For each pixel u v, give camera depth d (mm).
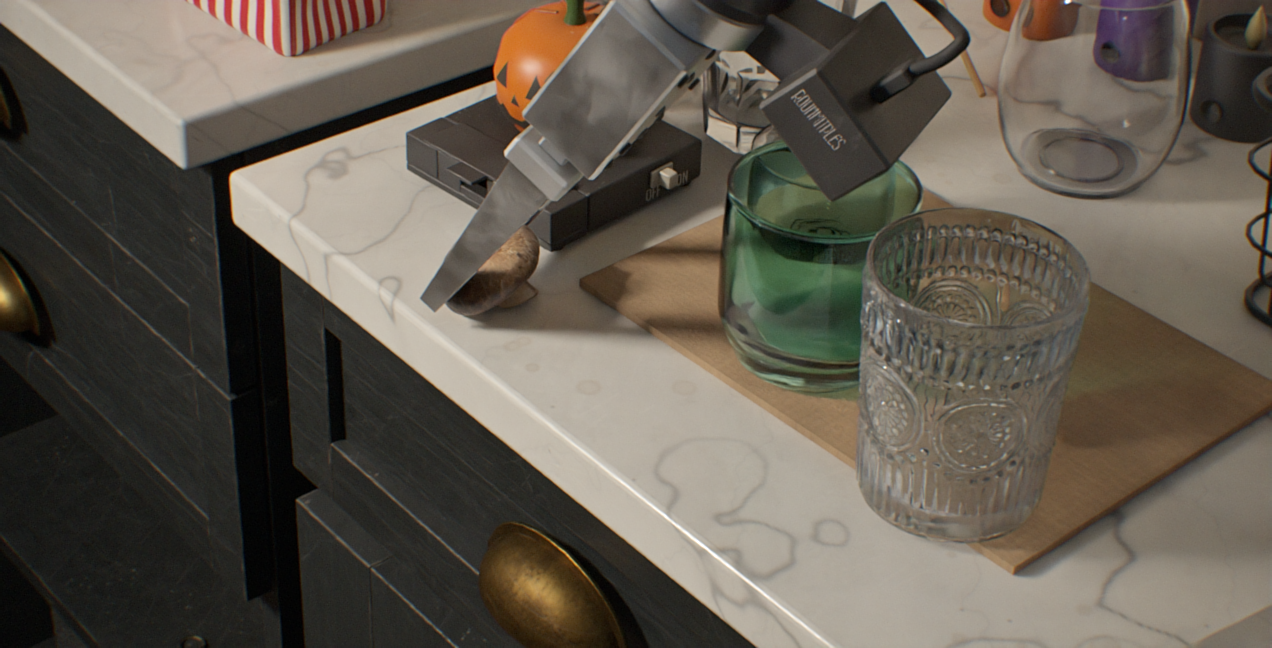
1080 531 873
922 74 820
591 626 969
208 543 1329
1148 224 1065
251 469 1267
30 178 1354
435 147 1050
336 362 1113
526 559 990
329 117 1174
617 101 849
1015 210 1071
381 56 1180
